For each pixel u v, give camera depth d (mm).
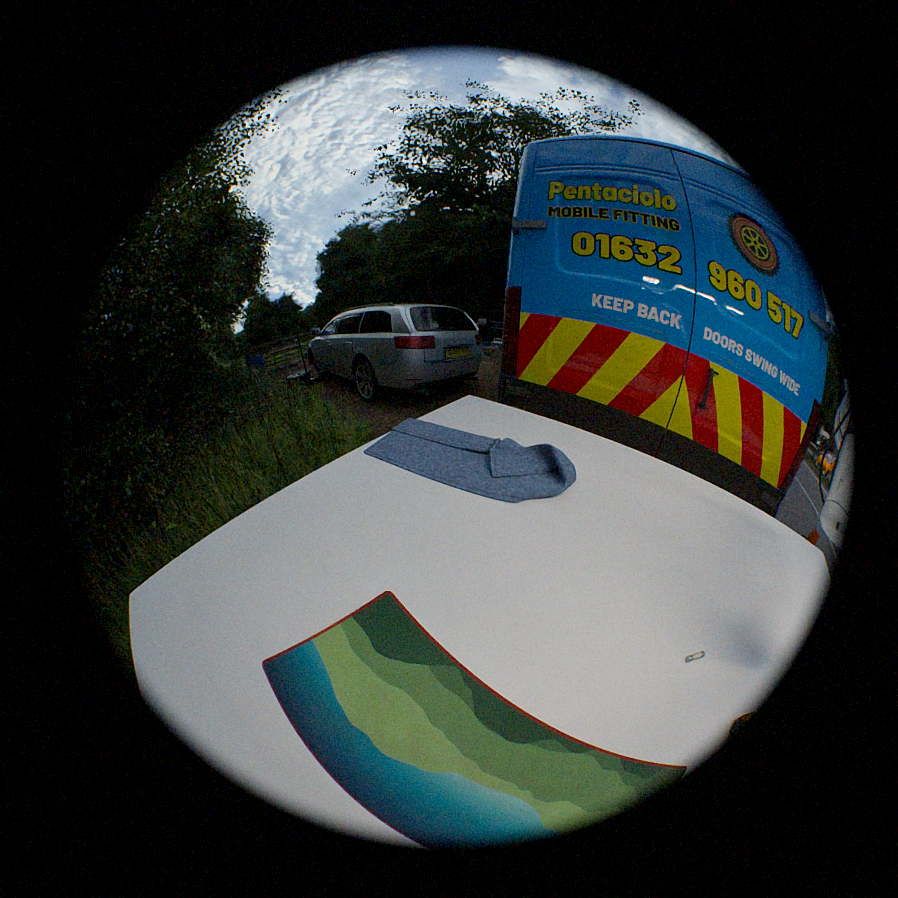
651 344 708
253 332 14730
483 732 109
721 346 449
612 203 476
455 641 211
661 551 276
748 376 382
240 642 144
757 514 243
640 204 388
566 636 202
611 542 315
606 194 463
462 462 510
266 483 1274
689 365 606
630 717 77
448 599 261
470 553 323
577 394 1064
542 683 155
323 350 3920
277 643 167
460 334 2936
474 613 243
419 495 429
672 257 440
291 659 154
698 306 460
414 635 215
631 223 482
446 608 250
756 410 387
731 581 160
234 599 196
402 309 2518
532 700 139
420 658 190
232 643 136
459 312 3422
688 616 160
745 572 152
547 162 504
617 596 233
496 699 144
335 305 20903
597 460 517
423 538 346
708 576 197
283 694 108
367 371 3217
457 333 2892
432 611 246
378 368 2835
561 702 129
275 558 281
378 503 408
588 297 806
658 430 816
